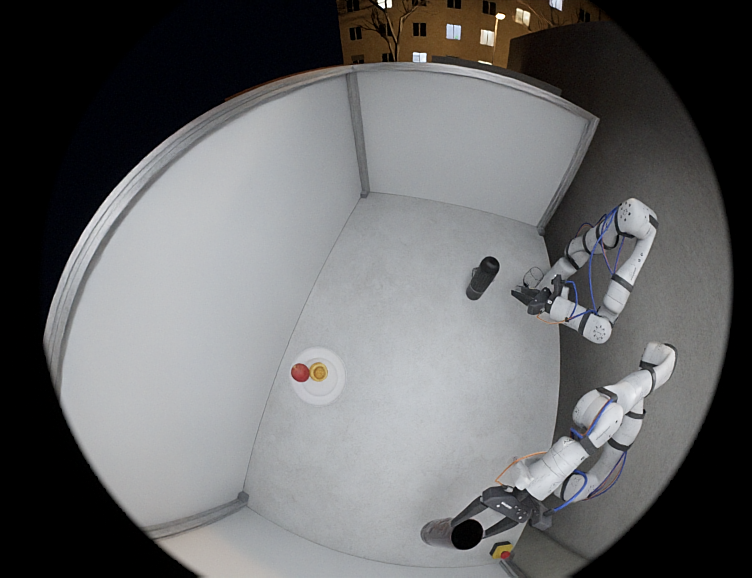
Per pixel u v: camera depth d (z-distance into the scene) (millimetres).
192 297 343
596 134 691
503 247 1013
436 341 786
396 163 1067
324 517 413
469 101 652
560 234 1349
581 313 383
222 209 383
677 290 241
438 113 752
